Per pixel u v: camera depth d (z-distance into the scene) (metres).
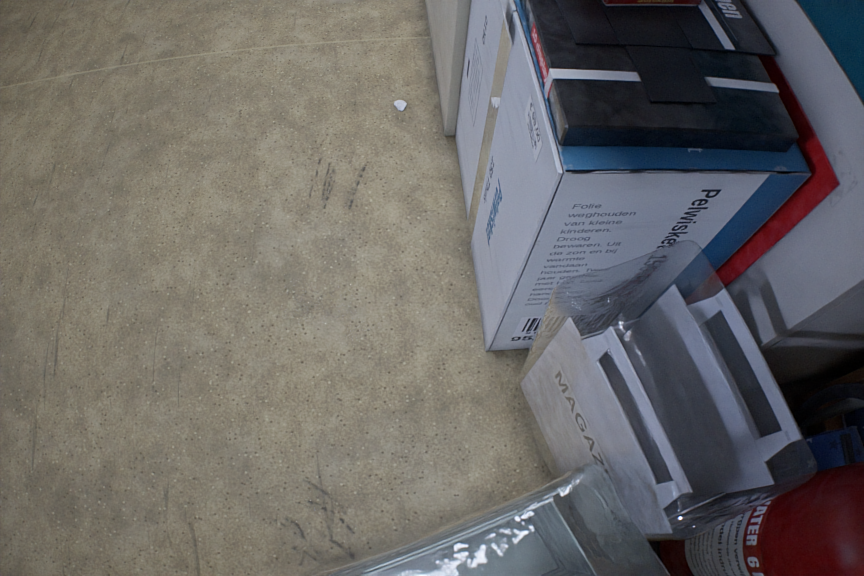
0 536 0.805
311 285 1.015
